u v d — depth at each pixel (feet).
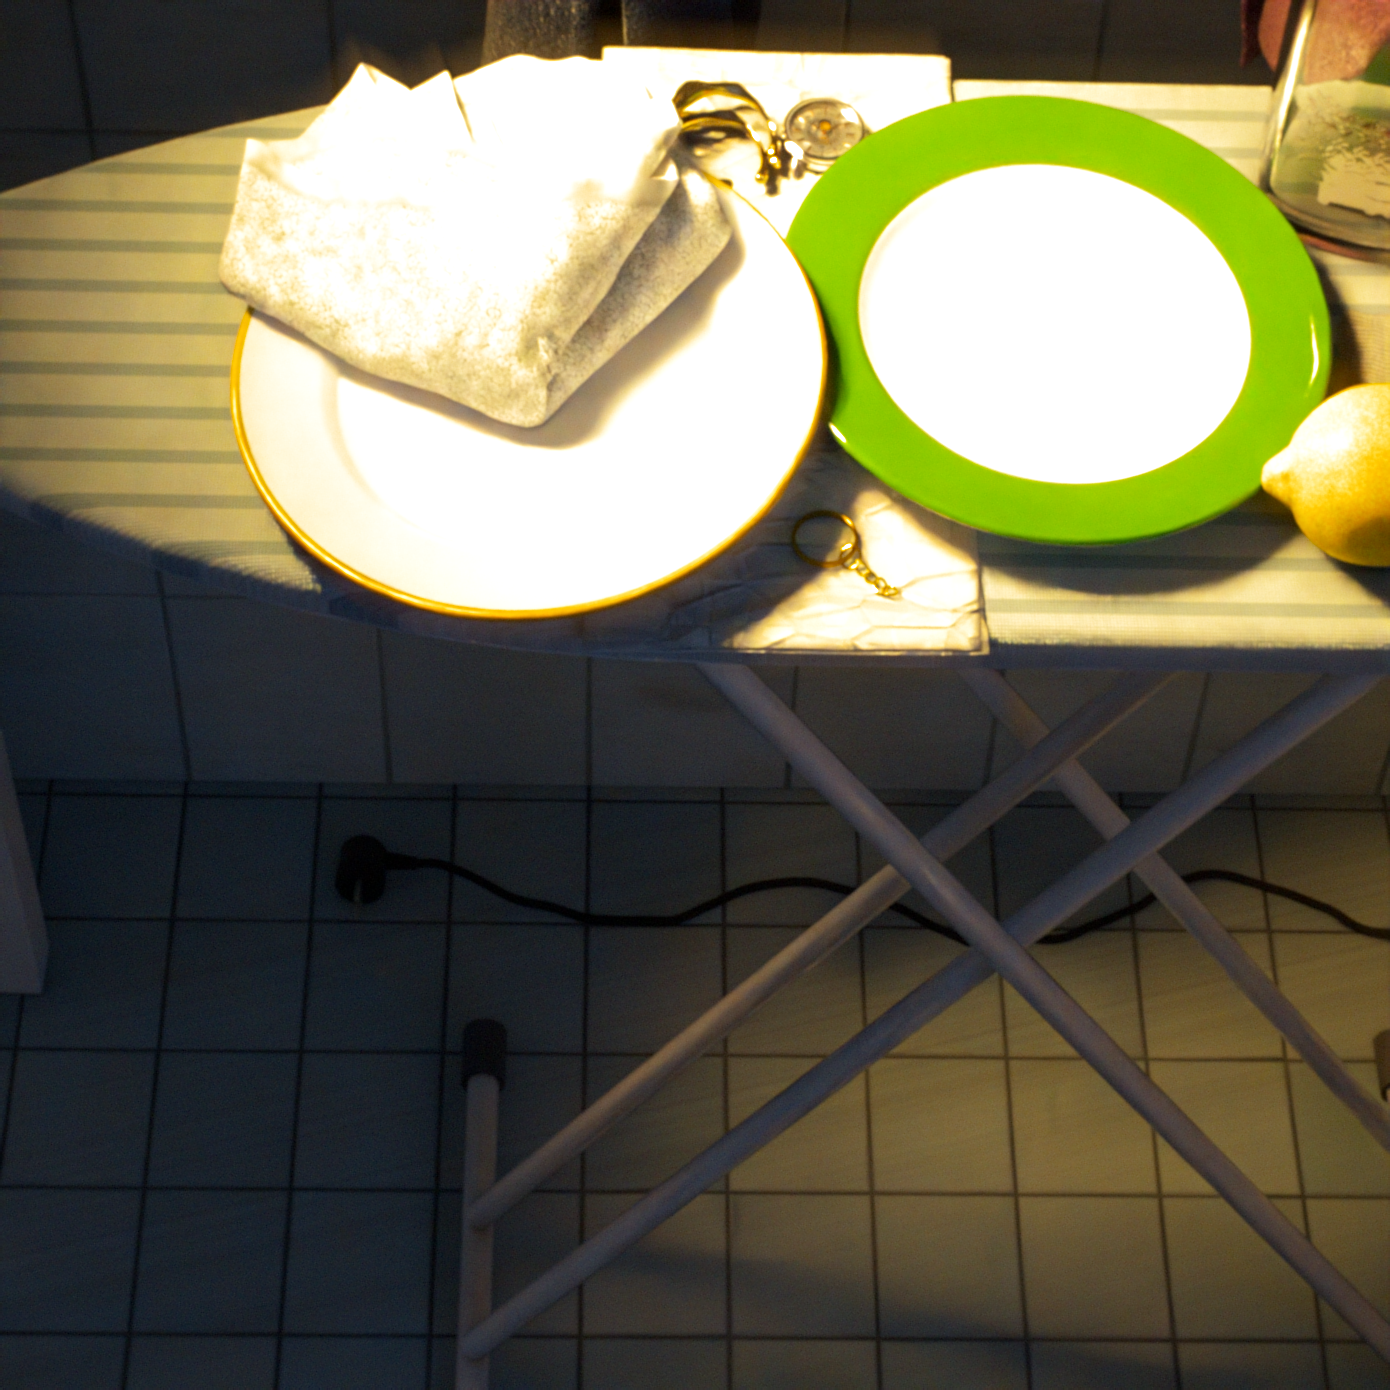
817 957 6.318
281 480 4.552
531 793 7.904
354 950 7.628
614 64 4.901
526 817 7.863
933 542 4.613
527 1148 7.342
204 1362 7.013
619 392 4.696
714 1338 7.095
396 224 4.617
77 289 4.844
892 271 4.876
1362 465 4.462
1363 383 4.819
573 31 5.419
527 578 4.454
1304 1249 6.366
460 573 4.461
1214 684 7.641
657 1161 7.334
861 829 5.271
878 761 7.853
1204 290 4.890
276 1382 7.000
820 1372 7.050
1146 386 4.775
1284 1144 7.416
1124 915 7.743
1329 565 4.627
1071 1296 7.177
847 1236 7.242
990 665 4.575
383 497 4.590
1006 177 4.983
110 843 7.778
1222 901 7.794
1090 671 7.600
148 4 6.061
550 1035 7.514
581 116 4.803
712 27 5.395
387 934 7.657
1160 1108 5.945
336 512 4.527
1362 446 4.466
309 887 7.726
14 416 4.696
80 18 6.084
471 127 4.794
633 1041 7.513
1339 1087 6.959
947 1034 7.553
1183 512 4.573
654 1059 6.650
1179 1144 6.026
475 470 4.617
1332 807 7.968
